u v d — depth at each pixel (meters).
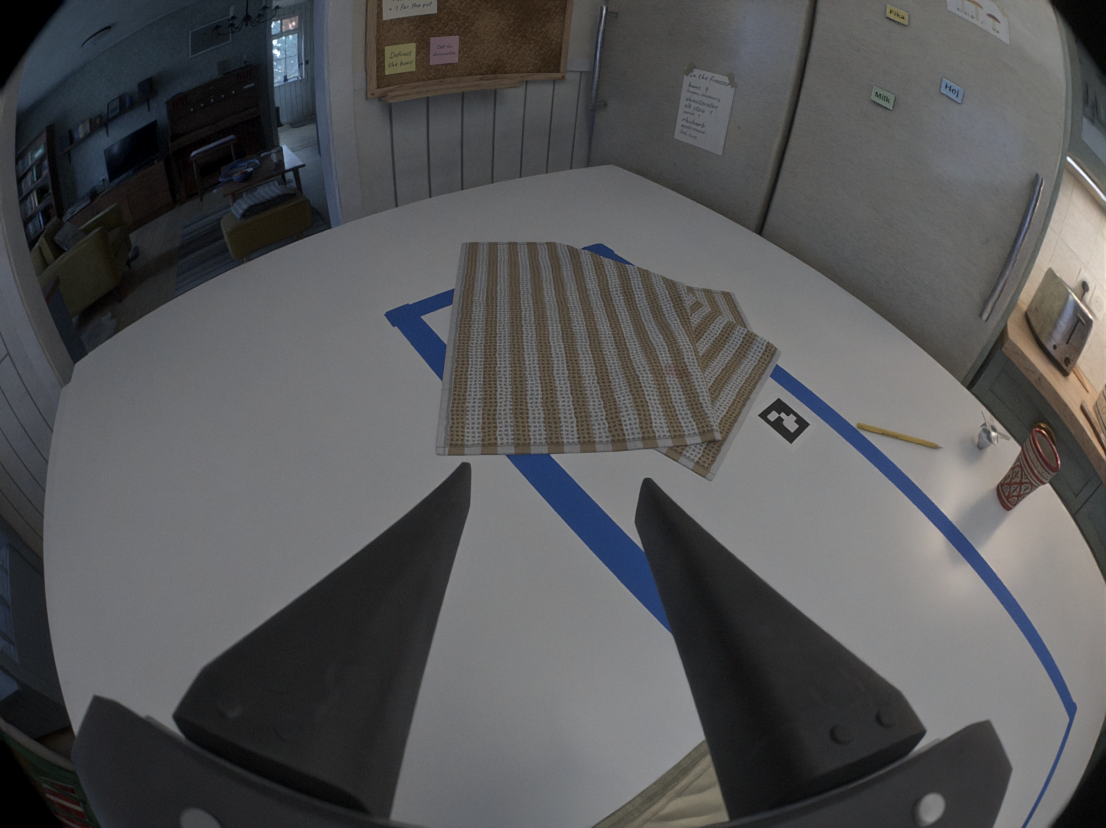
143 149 2.380
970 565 0.346
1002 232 0.468
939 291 0.654
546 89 1.031
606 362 0.510
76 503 0.294
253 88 2.877
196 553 0.305
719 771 0.062
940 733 0.219
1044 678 0.206
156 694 0.204
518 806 0.218
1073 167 0.340
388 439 0.417
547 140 1.160
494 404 0.454
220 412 0.417
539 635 0.309
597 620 0.320
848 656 0.065
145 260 2.284
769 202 0.958
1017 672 0.233
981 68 0.301
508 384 0.475
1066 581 0.297
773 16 0.603
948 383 0.579
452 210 0.774
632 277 0.613
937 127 0.481
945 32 0.315
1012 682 0.227
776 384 0.518
